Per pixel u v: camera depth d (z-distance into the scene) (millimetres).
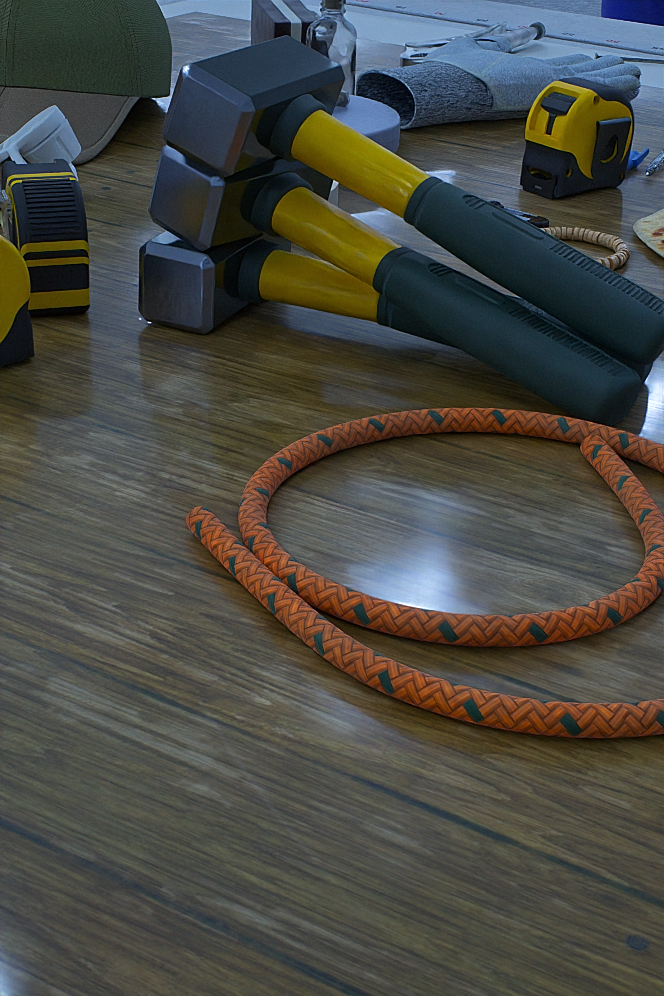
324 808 486
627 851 473
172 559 618
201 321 821
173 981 419
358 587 605
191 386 769
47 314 842
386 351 820
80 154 1105
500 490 683
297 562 598
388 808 487
